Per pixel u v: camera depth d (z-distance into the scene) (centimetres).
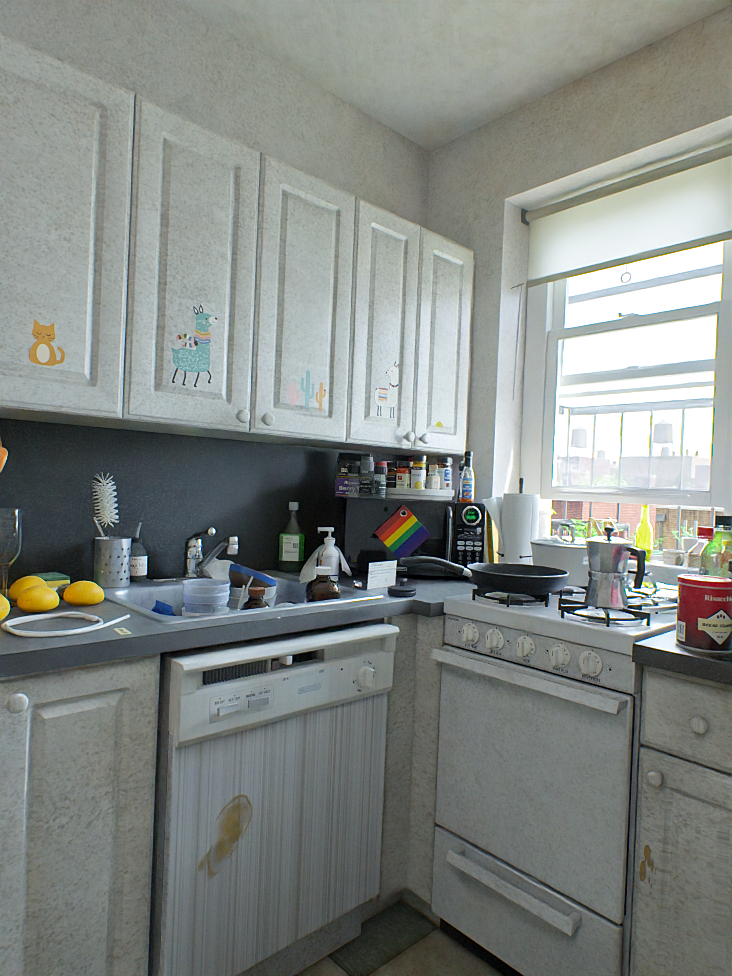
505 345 235.3
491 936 151.9
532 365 241.1
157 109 148.3
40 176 131.7
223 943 131.4
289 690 138.8
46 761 108.3
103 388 141.8
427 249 213.9
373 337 198.1
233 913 132.8
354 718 154.7
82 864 113.0
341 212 187.5
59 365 135.4
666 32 188.9
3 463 136.8
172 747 122.6
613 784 130.8
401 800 171.8
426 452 228.3
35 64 130.3
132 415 146.9
